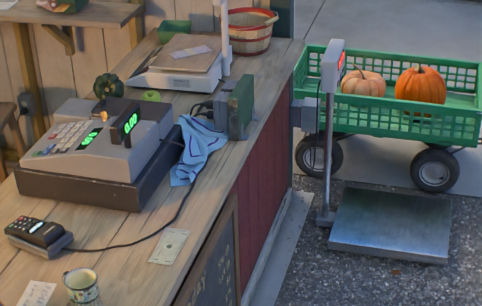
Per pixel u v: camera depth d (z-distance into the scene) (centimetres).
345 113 384.9
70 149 218.0
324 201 351.7
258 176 303.6
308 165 391.7
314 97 365.2
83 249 203.9
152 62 282.7
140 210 217.7
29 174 221.6
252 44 308.1
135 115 213.8
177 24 330.6
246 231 295.8
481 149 415.4
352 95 359.5
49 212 220.4
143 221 215.8
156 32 337.7
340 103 383.1
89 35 366.1
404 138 363.9
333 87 306.4
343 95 360.0
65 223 215.6
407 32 562.6
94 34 365.0
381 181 390.7
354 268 332.9
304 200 377.9
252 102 263.4
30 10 338.3
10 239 205.3
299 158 389.6
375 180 391.6
